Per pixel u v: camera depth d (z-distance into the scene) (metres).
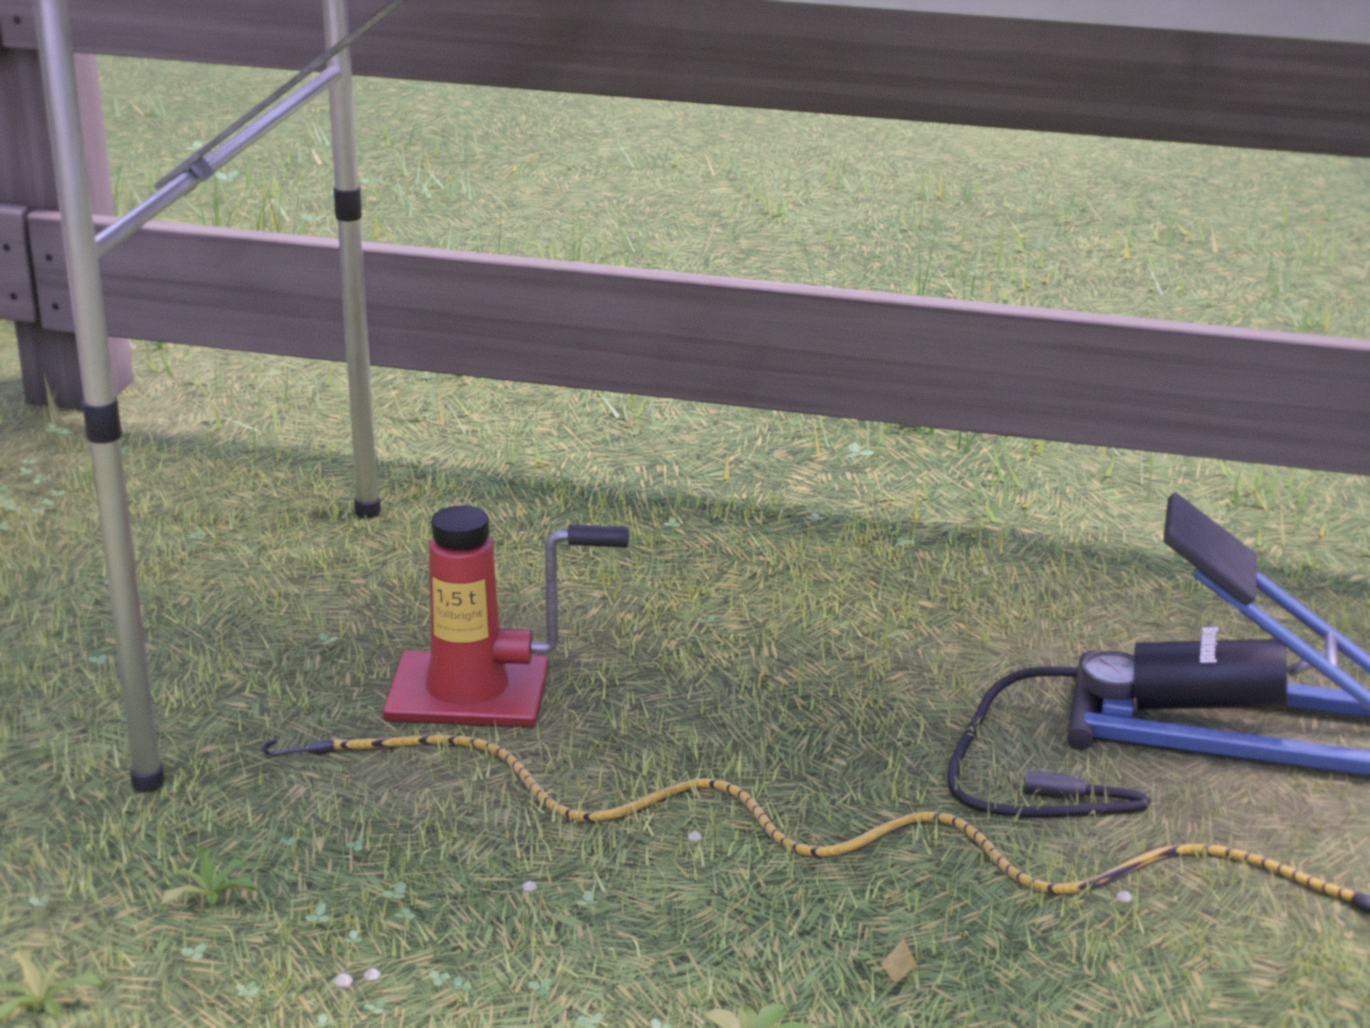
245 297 2.262
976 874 1.678
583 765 1.804
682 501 2.224
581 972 1.572
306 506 2.207
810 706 1.886
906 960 1.563
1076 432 2.108
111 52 2.172
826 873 1.678
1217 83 1.926
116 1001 1.540
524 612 2.024
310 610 2.024
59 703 1.880
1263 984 1.567
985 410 2.121
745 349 2.153
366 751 1.819
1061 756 1.822
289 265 2.233
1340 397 2.029
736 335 2.148
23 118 2.256
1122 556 2.129
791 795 1.769
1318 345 2.012
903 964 1.561
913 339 2.105
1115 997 1.553
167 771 1.791
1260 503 2.227
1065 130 1.978
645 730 1.851
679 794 1.769
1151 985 1.565
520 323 2.199
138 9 2.144
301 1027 1.512
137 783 1.759
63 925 1.609
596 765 1.804
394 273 2.208
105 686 1.875
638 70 2.049
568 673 1.930
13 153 2.278
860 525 2.182
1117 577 2.092
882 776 1.794
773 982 1.564
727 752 1.823
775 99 2.030
